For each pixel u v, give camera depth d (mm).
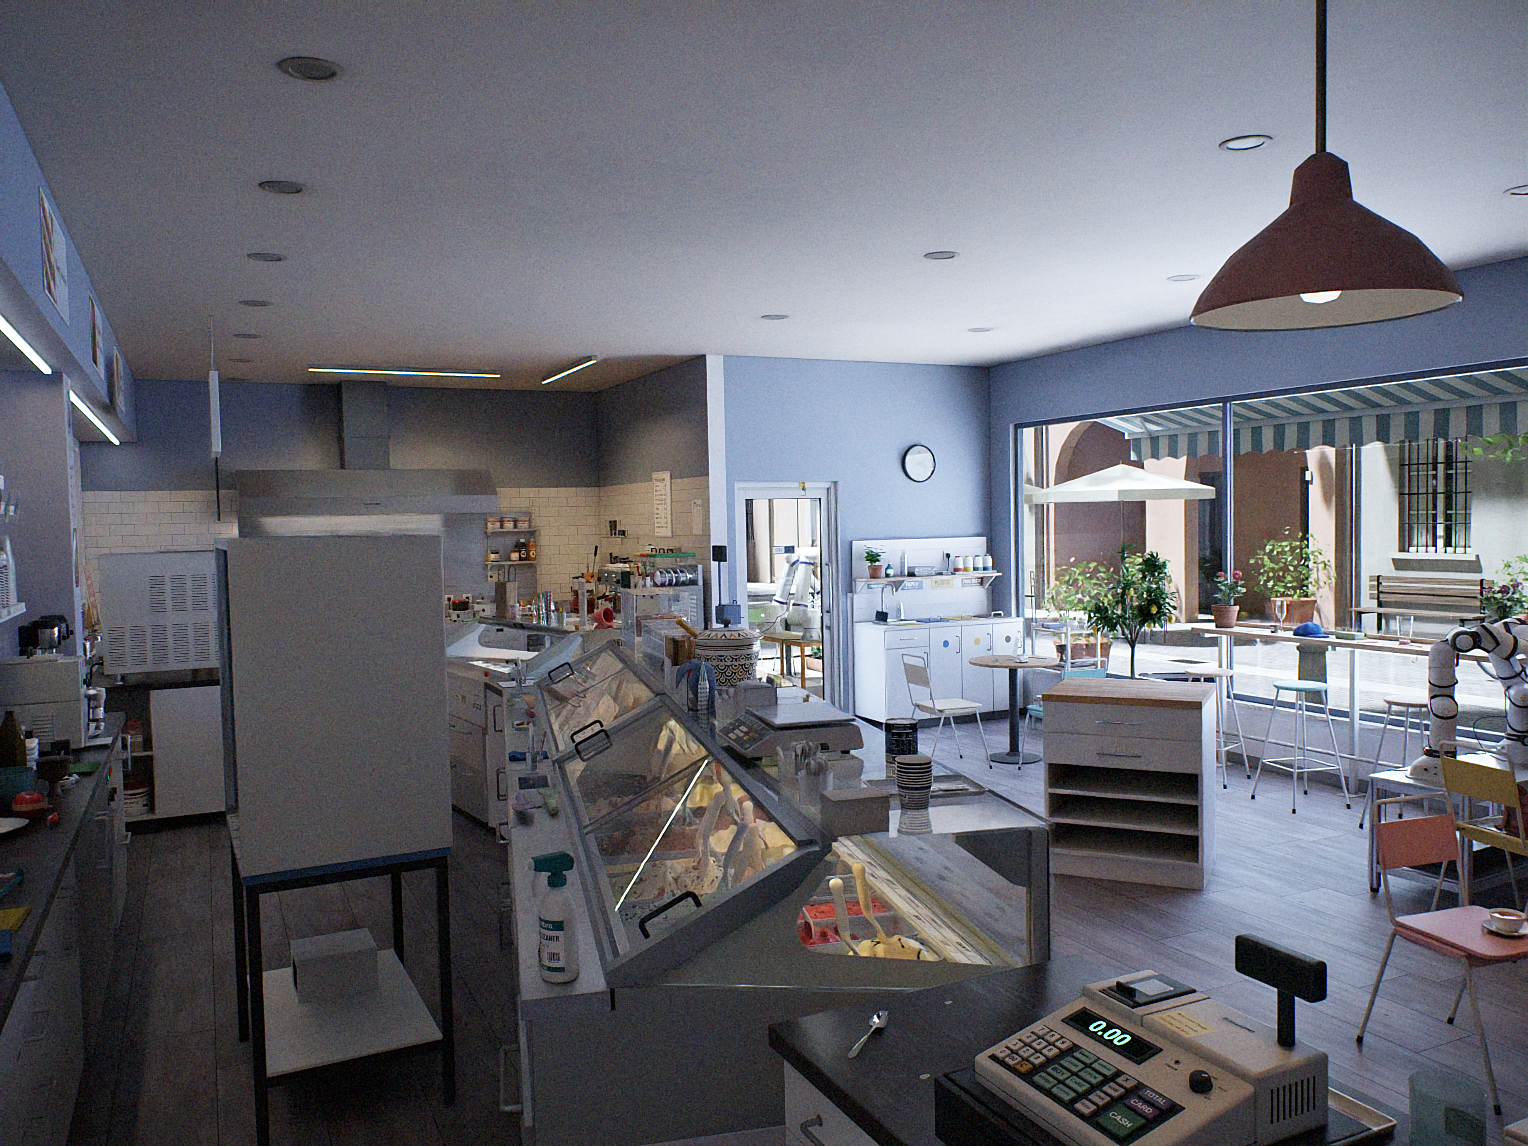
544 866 2327
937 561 10734
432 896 5840
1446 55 3571
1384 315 1522
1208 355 8582
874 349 9650
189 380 10734
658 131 4119
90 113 3825
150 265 6039
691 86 3697
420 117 3927
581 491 12384
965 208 5246
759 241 5791
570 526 12345
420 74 3552
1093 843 6044
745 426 9894
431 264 6152
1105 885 5793
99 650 8566
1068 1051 1656
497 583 8441
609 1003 2293
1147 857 5782
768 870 2376
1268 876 5881
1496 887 5640
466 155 4343
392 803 3609
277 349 8976
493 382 11370
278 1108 3741
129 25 3165
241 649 3398
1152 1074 1564
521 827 3531
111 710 7441
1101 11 3204
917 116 4019
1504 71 3714
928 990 2285
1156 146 4407
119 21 3139
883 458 10491
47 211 4506
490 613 11729
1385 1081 3766
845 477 10329
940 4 3139
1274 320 1583
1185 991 1746
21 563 5809
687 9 3138
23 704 4864
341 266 6155
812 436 10173
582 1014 2282
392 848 3614
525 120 3978
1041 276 6798
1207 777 5812
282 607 3445
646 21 3208
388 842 3607
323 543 3491
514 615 8148
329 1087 3874
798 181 4769
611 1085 2301
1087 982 2308
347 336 8430
